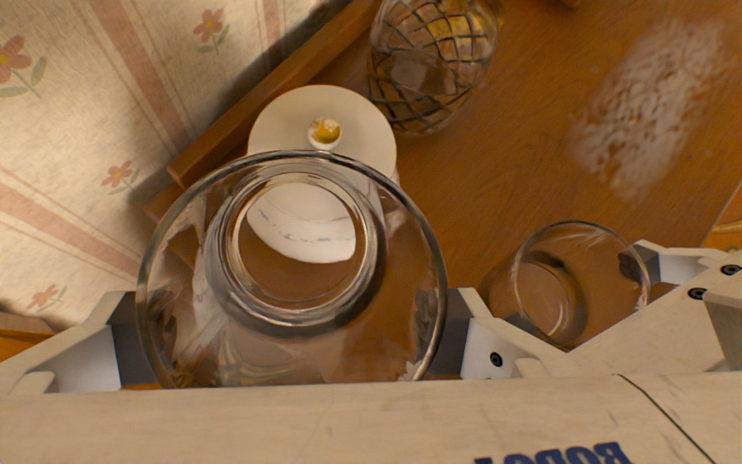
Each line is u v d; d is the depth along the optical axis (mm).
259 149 331
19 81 283
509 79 543
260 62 490
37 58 282
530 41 562
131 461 66
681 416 79
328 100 342
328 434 72
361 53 532
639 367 185
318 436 71
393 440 71
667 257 246
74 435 69
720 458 72
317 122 309
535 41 563
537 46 561
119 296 119
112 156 404
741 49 593
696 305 201
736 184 535
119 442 68
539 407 79
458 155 508
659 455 72
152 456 67
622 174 523
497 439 73
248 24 427
